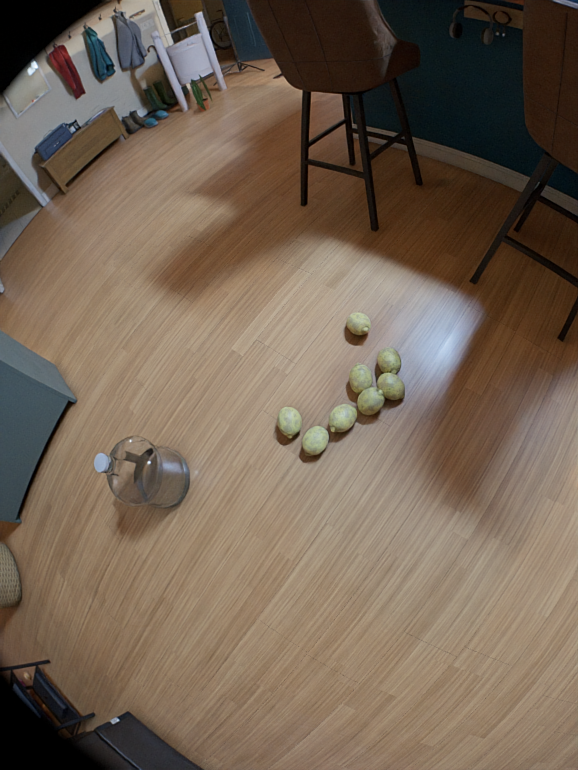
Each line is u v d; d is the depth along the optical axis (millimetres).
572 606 829
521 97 988
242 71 2557
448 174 1498
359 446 1061
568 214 1049
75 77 1267
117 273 1425
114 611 860
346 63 694
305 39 612
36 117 1239
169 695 737
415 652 823
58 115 1462
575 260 1279
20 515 986
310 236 1378
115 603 873
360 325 1127
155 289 1349
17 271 1657
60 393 1072
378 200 1439
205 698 747
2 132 978
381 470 1032
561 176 1234
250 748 661
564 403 1069
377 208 1418
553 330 1165
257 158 1663
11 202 2475
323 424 1092
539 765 560
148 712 685
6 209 2423
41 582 871
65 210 1841
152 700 716
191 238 1447
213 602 895
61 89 1255
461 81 1057
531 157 1242
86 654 762
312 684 789
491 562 912
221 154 1736
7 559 834
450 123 1306
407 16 820
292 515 996
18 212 2183
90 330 1309
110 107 1782
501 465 1014
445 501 988
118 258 1469
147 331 1269
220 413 1122
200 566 940
